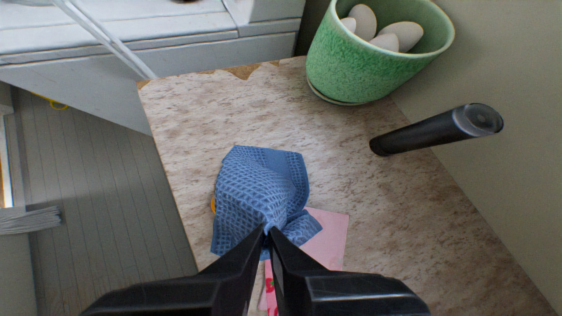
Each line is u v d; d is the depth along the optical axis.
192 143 0.260
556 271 0.227
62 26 0.257
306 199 0.232
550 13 0.153
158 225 0.965
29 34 0.246
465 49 0.212
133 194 0.998
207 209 0.233
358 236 0.246
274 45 0.375
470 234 0.268
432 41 0.220
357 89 0.230
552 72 0.165
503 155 0.224
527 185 0.216
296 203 0.240
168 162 0.247
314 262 0.056
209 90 0.292
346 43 0.180
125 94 0.389
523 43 0.173
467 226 0.271
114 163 1.039
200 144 0.261
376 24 0.234
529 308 0.244
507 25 0.176
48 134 1.045
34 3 0.262
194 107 0.279
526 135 0.198
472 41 0.204
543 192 0.206
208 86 0.295
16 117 1.054
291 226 0.152
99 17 0.268
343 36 0.178
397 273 0.237
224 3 0.318
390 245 0.248
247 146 0.257
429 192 0.282
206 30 0.295
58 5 0.192
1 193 0.923
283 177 0.206
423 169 0.295
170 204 1.005
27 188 0.944
